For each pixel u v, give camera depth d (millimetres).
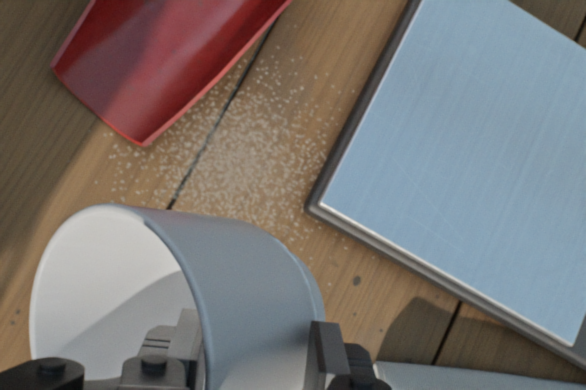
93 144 434
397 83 459
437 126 461
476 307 462
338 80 475
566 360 482
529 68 482
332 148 459
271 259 211
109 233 221
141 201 436
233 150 453
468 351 468
